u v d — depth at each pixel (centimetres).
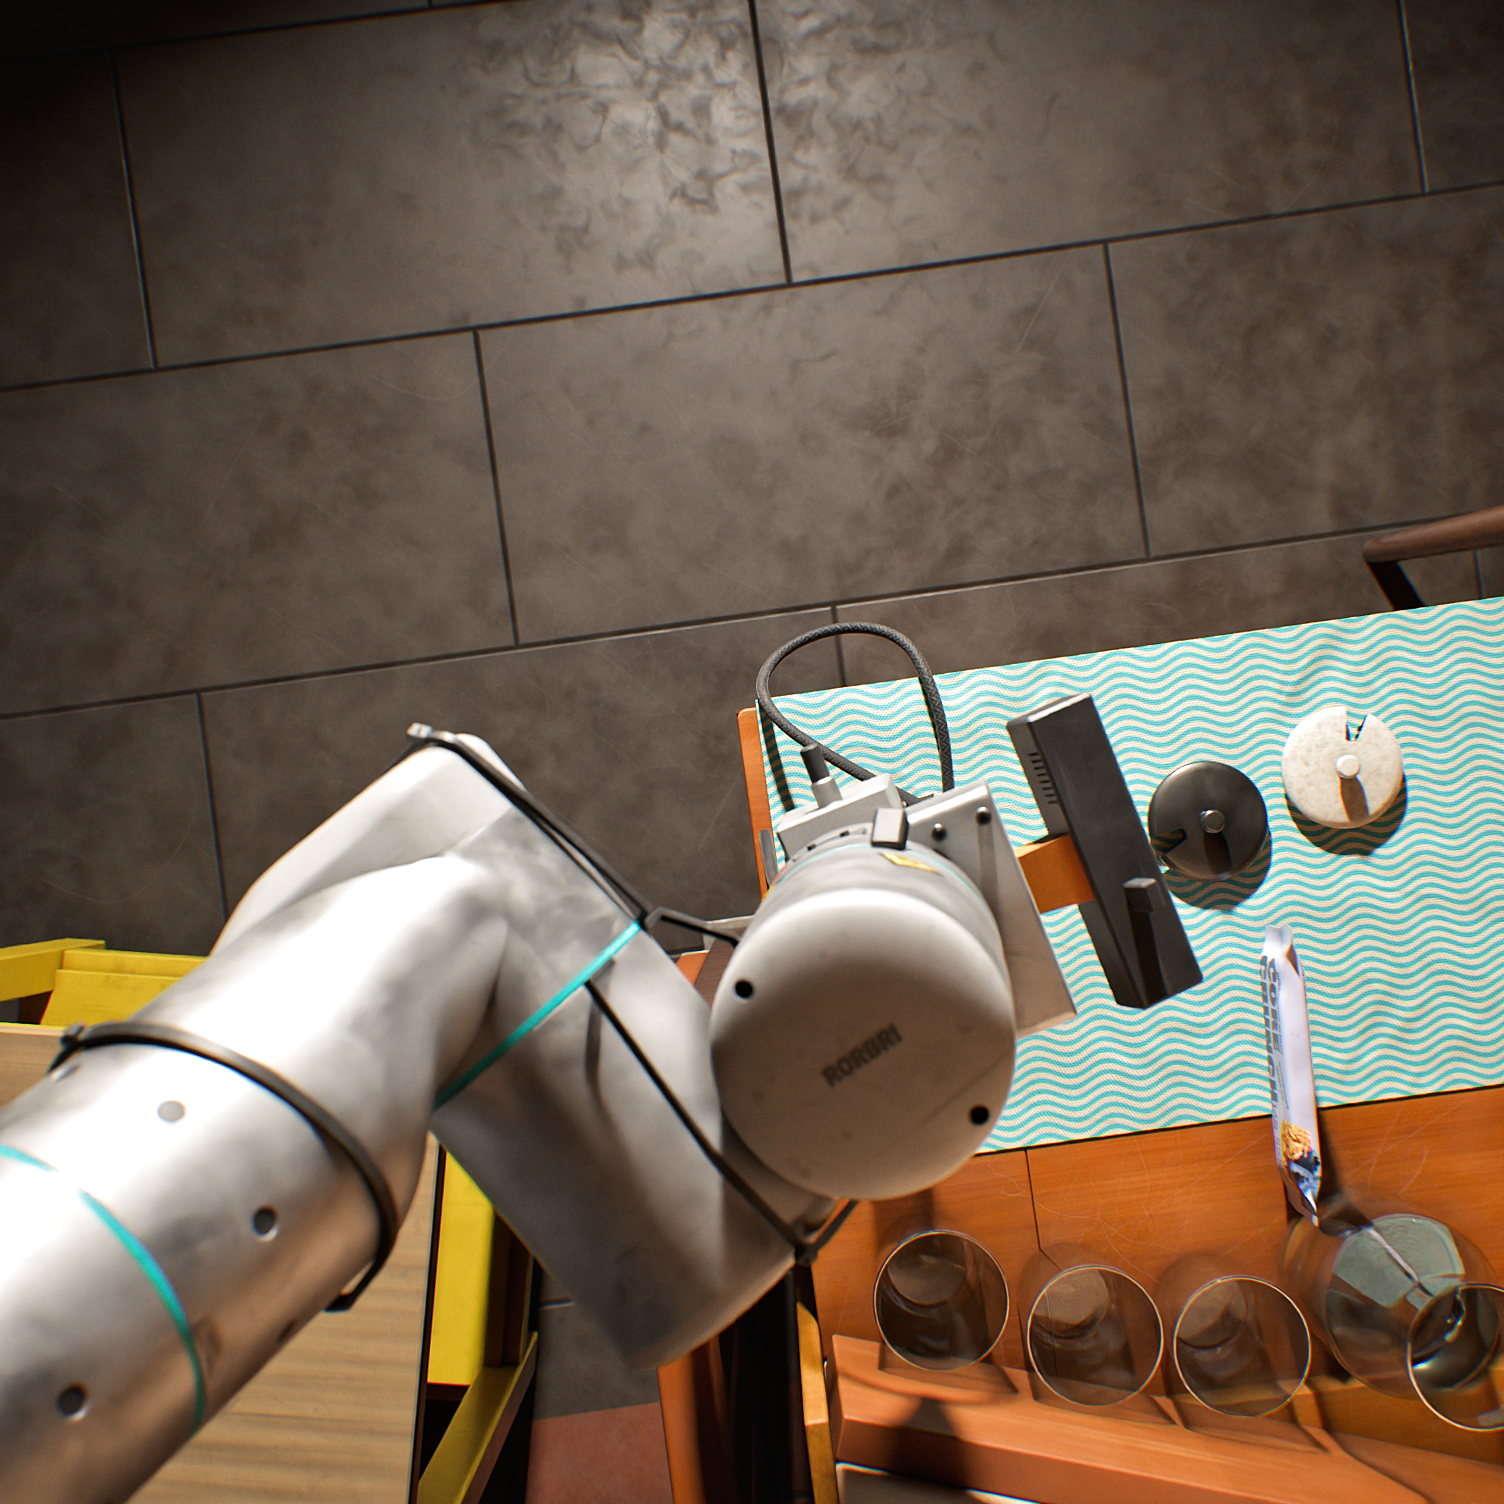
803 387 194.6
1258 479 194.3
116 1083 57.7
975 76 195.5
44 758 193.5
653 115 195.4
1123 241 195.0
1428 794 119.3
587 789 193.4
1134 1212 118.6
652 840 193.3
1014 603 193.9
